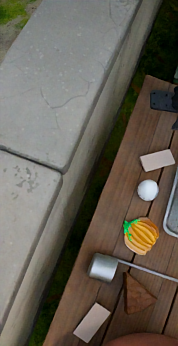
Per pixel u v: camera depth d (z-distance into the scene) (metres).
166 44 1.980
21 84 0.602
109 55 0.634
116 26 0.661
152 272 0.788
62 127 0.576
